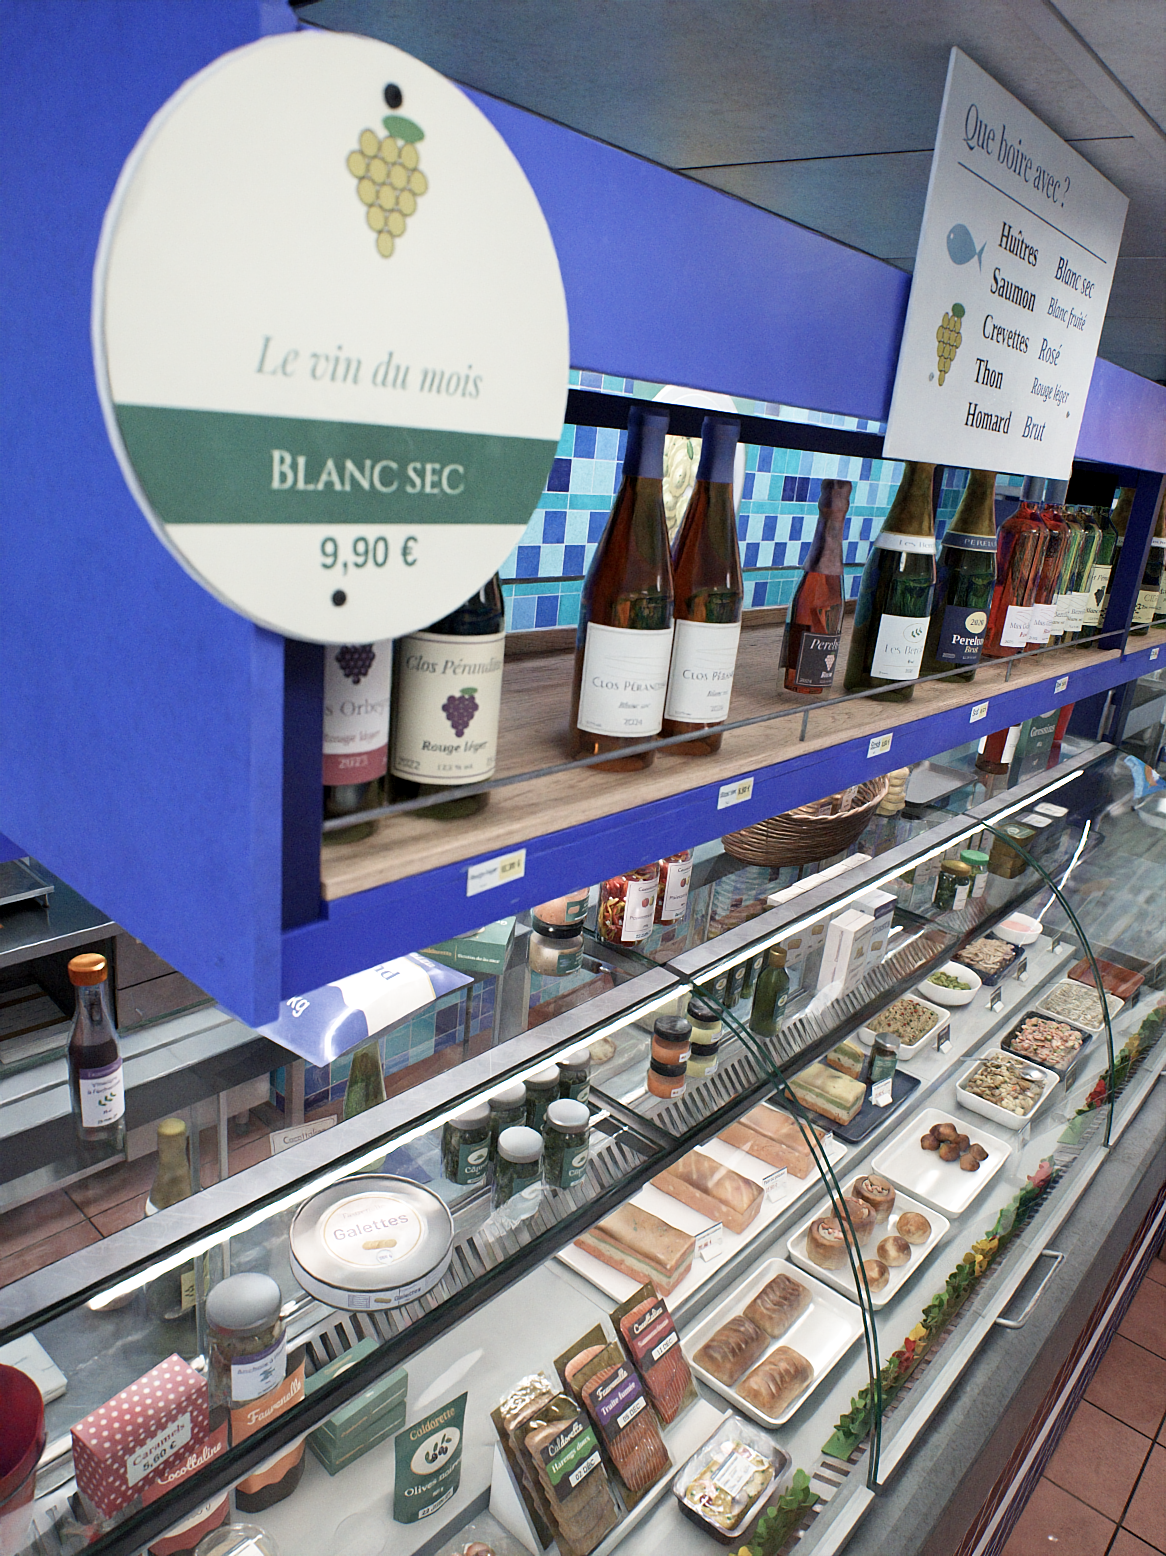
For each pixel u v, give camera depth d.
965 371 1.006
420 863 0.676
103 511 0.601
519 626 3.358
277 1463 1.286
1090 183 1.111
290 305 0.474
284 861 0.599
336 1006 1.132
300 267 0.472
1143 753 8.168
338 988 1.151
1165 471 1.693
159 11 0.482
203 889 0.599
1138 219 1.320
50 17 0.550
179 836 0.607
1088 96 0.919
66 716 0.684
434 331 0.537
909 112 1.024
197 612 0.550
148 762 0.617
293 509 0.506
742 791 0.959
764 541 4.296
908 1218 1.927
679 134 1.193
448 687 0.715
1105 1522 2.292
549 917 1.350
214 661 0.547
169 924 0.636
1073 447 1.295
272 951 0.585
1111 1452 2.469
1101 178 1.130
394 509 0.551
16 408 0.656
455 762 0.735
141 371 0.433
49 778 0.721
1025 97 0.942
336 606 0.539
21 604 0.702
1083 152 1.080
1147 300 1.875
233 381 0.464
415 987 1.202
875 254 1.765
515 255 0.562
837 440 1.712
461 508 0.585
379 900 0.655
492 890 0.735
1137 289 1.785
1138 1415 2.578
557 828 0.773
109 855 0.676
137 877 0.654
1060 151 1.032
